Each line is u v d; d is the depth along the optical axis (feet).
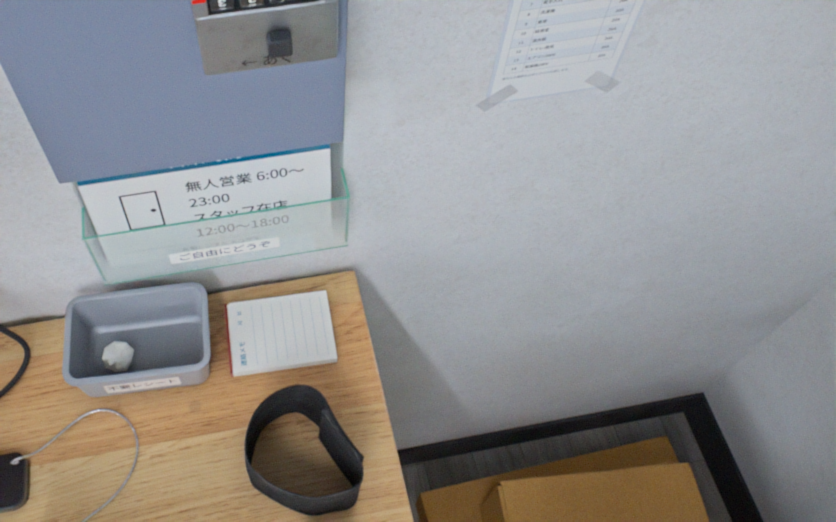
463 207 2.752
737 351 4.767
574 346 4.157
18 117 1.981
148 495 2.467
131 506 2.449
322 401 2.402
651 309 3.913
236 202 2.391
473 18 1.985
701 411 5.416
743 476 5.085
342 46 1.649
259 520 2.425
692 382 5.157
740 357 4.884
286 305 2.790
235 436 2.568
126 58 1.566
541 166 2.622
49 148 1.747
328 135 1.892
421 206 2.694
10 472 2.467
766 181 3.005
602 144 2.579
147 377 2.481
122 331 2.765
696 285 3.757
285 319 2.760
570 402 5.023
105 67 1.576
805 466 4.464
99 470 2.511
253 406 2.623
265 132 1.839
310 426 2.585
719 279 3.747
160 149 1.820
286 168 2.315
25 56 1.514
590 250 3.225
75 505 2.452
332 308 2.820
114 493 2.471
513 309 3.591
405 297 3.275
